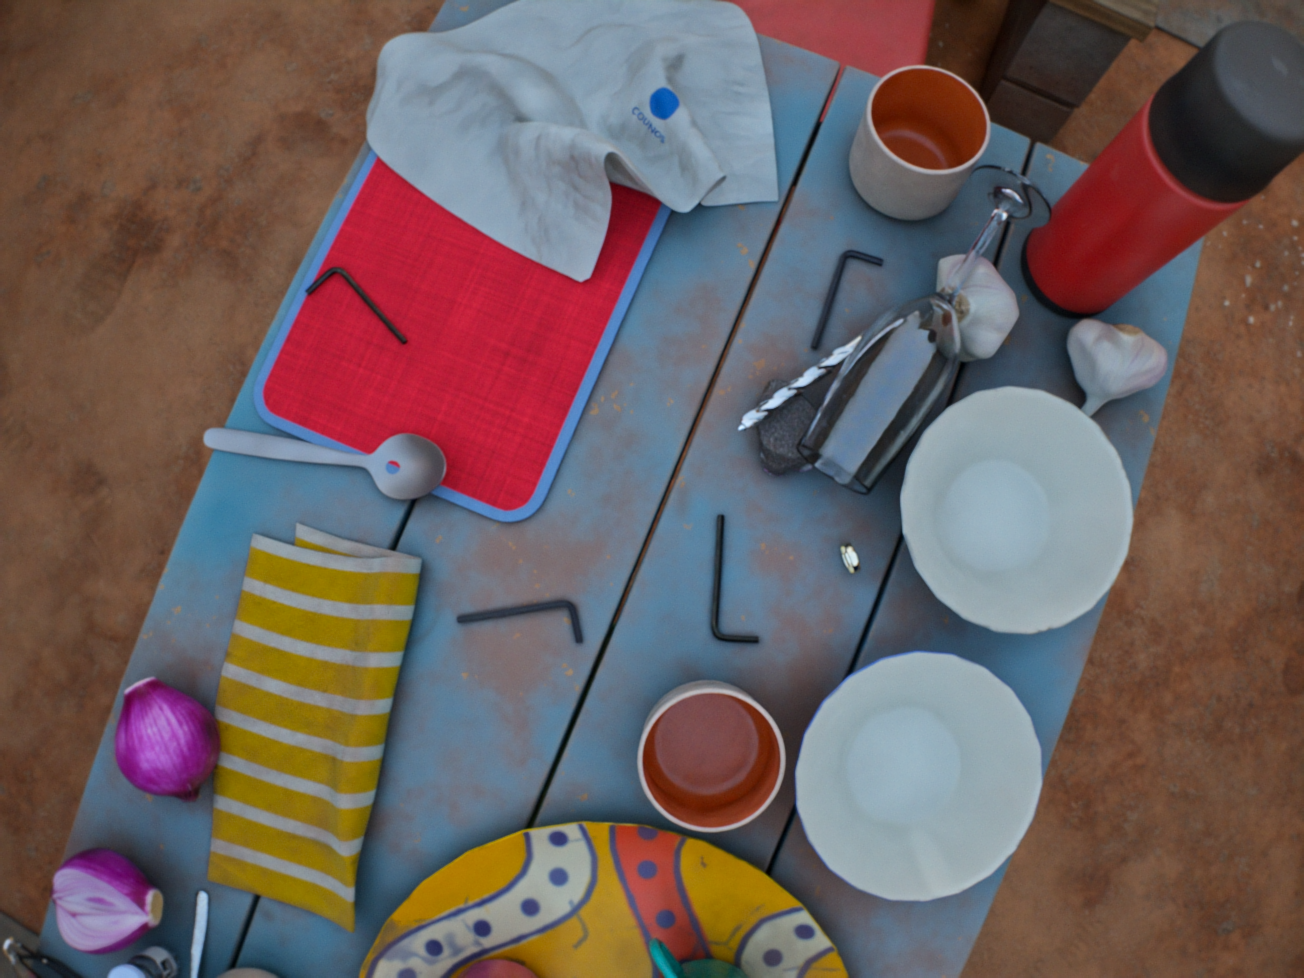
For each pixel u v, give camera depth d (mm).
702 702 585
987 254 628
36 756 1291
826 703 531
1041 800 1283
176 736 532
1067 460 576
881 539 600
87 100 1454
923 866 535
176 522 1345
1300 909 1250
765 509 603
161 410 1370
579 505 604
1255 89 363
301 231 1410
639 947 560
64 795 1283
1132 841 1272
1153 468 1353
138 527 1344
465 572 598
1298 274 1400
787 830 579
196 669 589
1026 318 621
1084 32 1055
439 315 618
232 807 572
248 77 1454
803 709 585
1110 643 1315
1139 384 572
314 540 599
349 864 544
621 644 591
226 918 564
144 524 1344
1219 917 1251
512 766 580
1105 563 548
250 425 612
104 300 1397
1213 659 1310
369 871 570
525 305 619
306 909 563
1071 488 580
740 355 618
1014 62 1173
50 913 562
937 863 535
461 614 594
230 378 1377
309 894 564
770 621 593
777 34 971
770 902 555
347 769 551
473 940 561
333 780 563
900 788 573
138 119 1446
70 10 1485
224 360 1381
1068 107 1218
